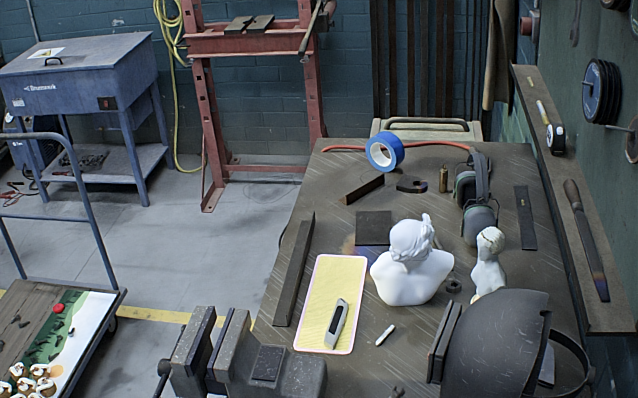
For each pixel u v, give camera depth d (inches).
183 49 132.51
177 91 139.21
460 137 79.68
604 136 42.14
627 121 36.67
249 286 105.37
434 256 49.94
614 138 39.63
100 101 114.43
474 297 50.60
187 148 148.35
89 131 150.89
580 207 43.20
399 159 69.03
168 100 141.15
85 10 130.65
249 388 40.07
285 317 51.67
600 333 33.62
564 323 47.67
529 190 64.99
